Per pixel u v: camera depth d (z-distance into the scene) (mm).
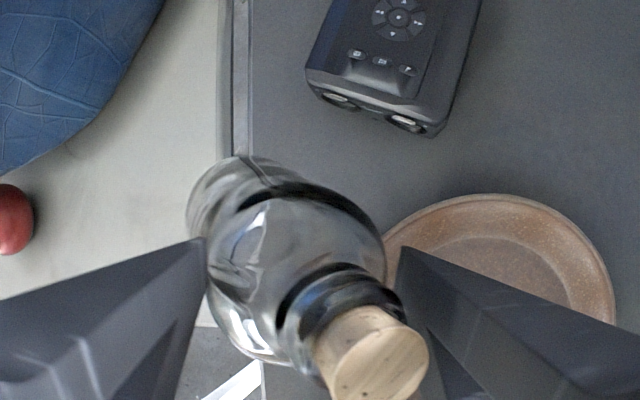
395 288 85
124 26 242
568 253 187
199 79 284
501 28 215
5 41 173
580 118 202
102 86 253
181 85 287
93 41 223
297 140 235
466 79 218
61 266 301
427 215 195
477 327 53
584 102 202
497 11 216
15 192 279
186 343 71
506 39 214
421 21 187
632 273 189
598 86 200
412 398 207
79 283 50
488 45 216
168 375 62
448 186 216
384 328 56
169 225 281
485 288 60
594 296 180
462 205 193
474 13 185
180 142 283
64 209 304
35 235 311
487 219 199
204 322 271
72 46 213
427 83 186
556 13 208
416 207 219
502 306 53
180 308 68
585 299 185
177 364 66
